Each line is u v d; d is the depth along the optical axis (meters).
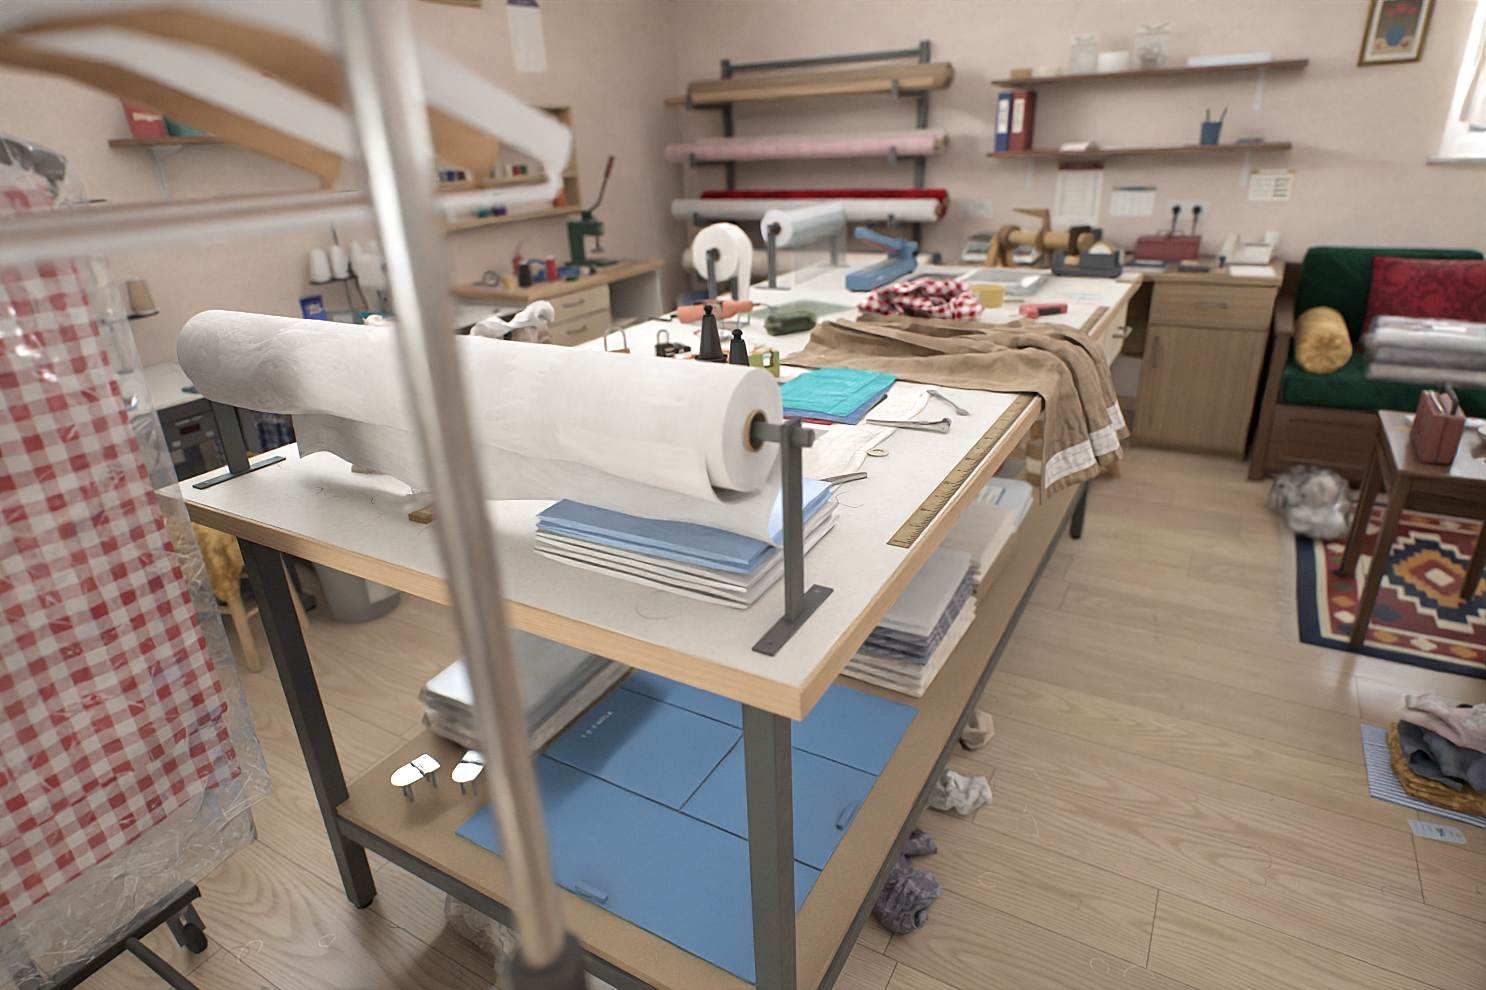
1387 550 2.165
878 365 1.741
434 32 3.400
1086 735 2.019
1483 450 2.171
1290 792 1.824
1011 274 2.563
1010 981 1.453
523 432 0.891
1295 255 3.655
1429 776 1.763
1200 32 3.544
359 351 1.006
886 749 1.617
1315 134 3.474
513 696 0.371
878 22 4.167
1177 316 3.431
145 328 2.676
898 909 1.563
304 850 1.794
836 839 1.418
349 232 3.225
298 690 1.439
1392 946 1.482
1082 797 1.837
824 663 0.798
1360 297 3.426
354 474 1.311
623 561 0.958
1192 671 2.231
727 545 0.907
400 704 2.249
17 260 0.288
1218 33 3.515
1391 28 3.240
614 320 4.118
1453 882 1.597
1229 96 3.572
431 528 1.114
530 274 3.461
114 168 2.533
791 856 0.992
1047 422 1.558
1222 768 1.899
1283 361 3.140
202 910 1.663
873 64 4.250
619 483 0.977
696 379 0.789
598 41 4.213
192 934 1.549
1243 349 3.355
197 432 2.316
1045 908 1.584
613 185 4.488
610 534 0.959
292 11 0.349
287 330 1.089
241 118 0.528
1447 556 2.719
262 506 1.209
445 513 0.330
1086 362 1.693
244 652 2.517
